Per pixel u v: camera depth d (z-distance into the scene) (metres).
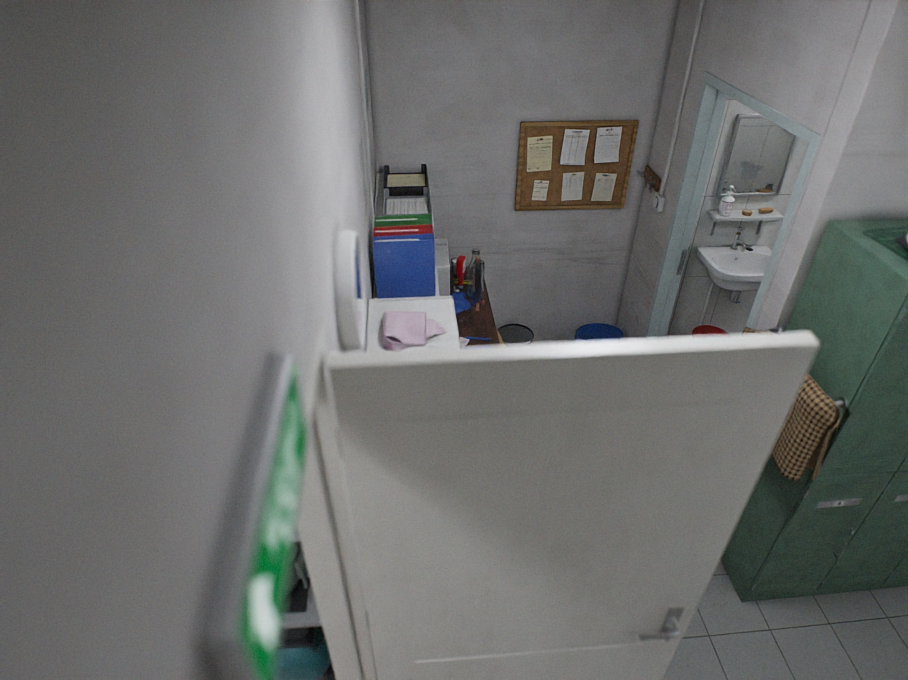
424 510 1.348
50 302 0.284
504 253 3.960
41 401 0.273
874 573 2.770
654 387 1.177
